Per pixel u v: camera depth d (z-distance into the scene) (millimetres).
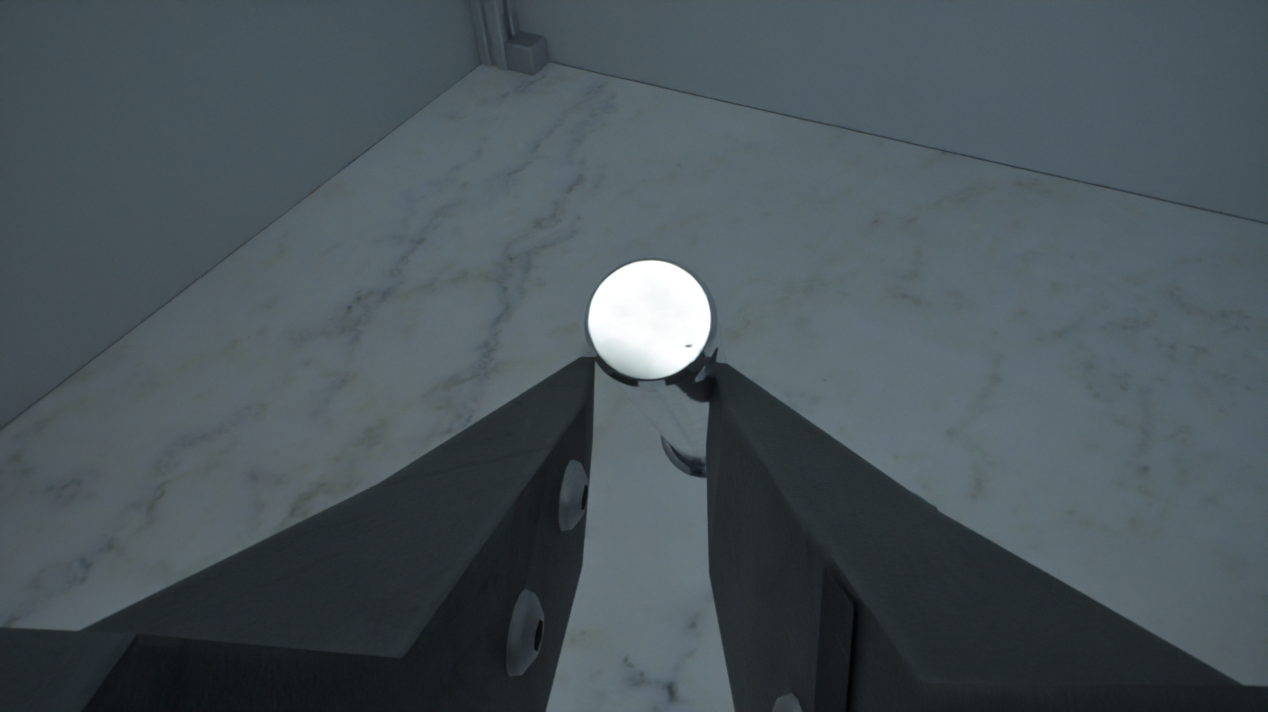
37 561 507
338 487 532
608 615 465
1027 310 605
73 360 607
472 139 789
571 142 777
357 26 733
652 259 84
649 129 785
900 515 63
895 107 735
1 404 574
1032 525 489
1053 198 688
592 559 489
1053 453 522
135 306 635
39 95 537
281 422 570
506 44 853
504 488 64
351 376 595
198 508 527
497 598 61
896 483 69
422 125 810
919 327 599
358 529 57
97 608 484
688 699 432
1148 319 593
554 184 735
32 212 554
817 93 761
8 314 560
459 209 718
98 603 486
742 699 79
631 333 82
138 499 534
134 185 607
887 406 553
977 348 583
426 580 52
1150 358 569
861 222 680
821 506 64
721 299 628
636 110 808
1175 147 651
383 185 747
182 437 566
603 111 810
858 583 54
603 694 436
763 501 72
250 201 694
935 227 671
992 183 705
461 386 584
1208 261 629
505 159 765
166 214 634
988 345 584
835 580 56
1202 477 505
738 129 778
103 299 613
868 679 51
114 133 584
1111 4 613
